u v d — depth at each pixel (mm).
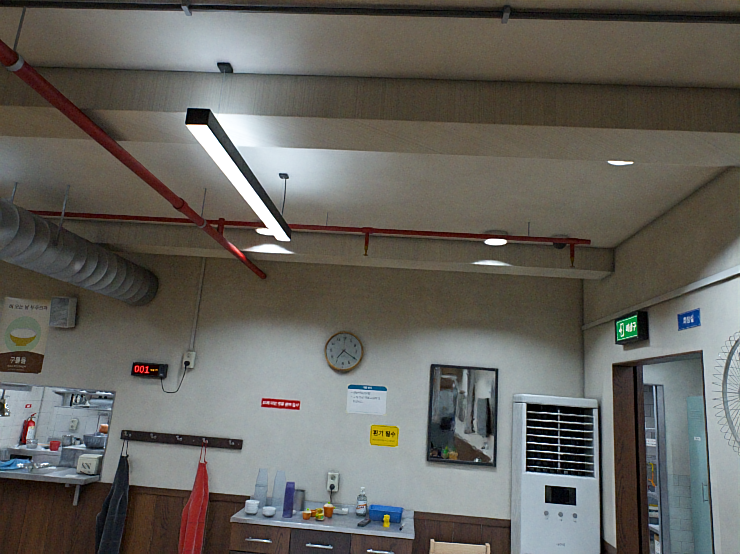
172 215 3502
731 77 1662
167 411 4049
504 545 3710
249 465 3927
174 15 1571
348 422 3952
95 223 3751
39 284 4335
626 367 3380
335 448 3917
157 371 4074
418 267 3736
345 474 3873
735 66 1609
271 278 4230
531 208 2895
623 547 3156
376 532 3360
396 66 1734
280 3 1489
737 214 2182
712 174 2331
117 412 4070
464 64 1698
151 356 4149
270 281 4225
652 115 1711
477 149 1919
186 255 3902
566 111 1732
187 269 4288
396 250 3578
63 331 4236
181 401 4059
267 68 1799
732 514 2099
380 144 1937
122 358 4160
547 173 2446
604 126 1712
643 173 2372
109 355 4171
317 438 3940
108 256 3577
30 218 2832
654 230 2921
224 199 3120
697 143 1761
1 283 4357
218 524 3851
